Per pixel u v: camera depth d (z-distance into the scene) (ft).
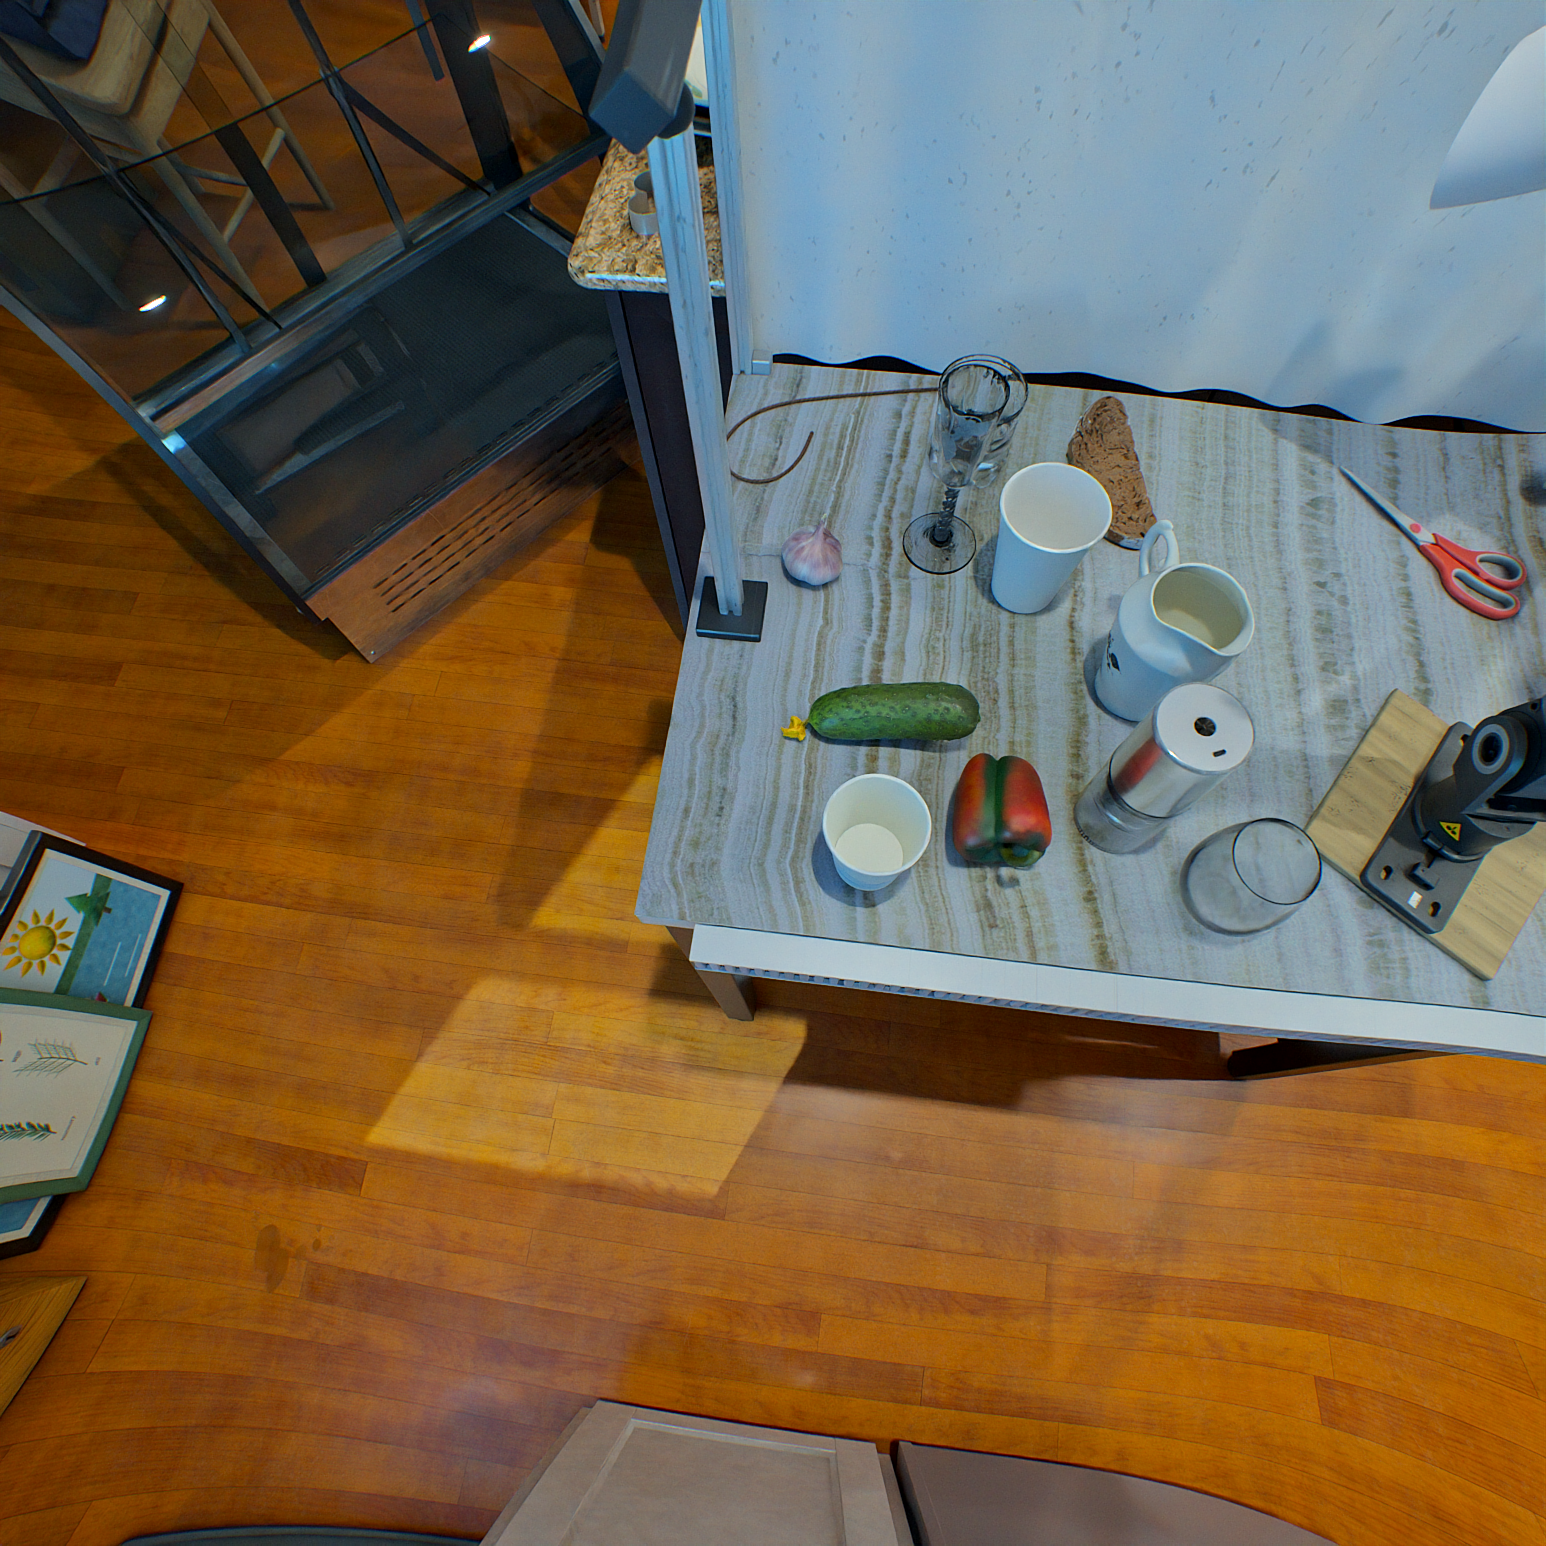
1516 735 1.951
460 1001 5.063
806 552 2.592
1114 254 2.556
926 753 2.496
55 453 6.614
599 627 5.941
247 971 5.144
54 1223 4.667
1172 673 2.171
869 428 2.919
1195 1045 4.897
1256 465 2.842
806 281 2.754
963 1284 4.494
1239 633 2.230
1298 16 1.995
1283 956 2.271
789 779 2.476
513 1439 4.264
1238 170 2.243
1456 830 2.192
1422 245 2.401
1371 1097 4.764
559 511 6.205
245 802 5.531
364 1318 4.470
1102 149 2.264
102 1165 4.759
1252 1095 4.792
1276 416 2.918
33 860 4.416
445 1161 4.755
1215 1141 4.712
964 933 2.309
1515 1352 4.354
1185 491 2.806
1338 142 2.206
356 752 5.641
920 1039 4.938
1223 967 2.265
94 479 6.520
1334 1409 4.251
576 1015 5.022
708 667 2.610
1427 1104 4.741
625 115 1.143
